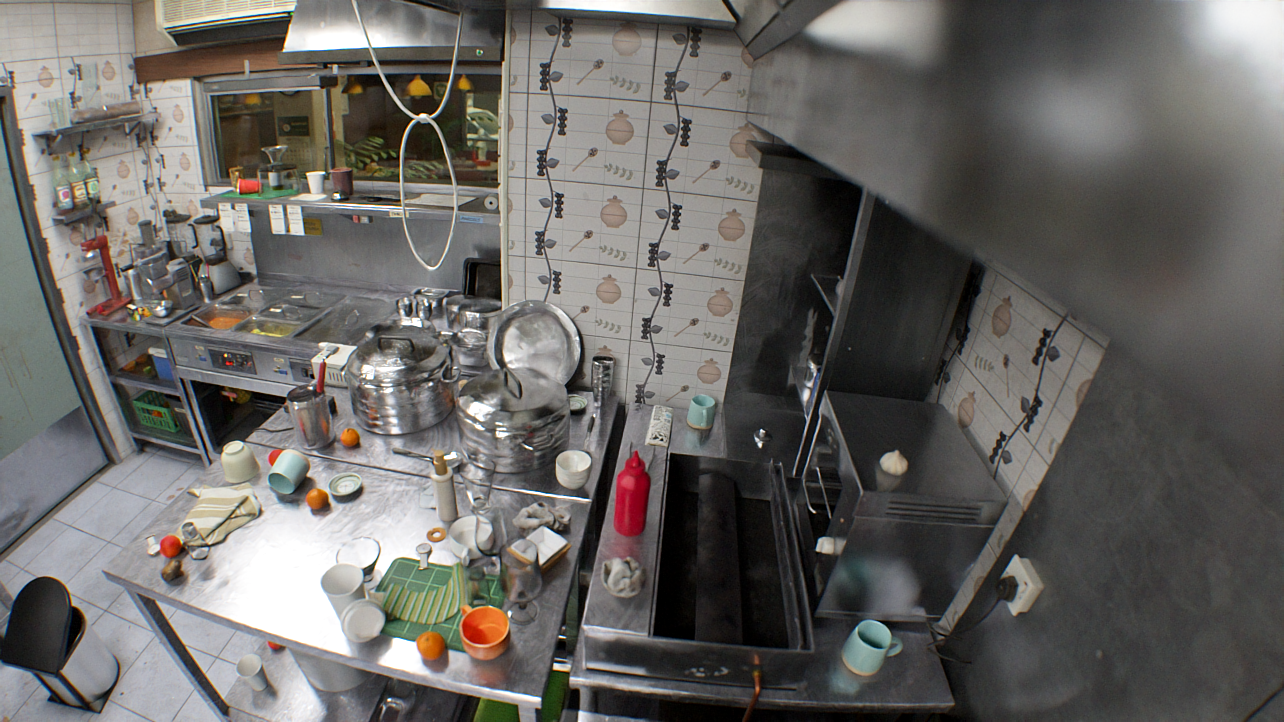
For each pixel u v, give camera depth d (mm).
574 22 1491
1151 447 721
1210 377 107
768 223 1683
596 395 1910
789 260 1731
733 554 1285
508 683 991
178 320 2188
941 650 1254
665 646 1006
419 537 1306
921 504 1034
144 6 2080
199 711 1490
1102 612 757
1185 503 634
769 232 1696
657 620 1188
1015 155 206
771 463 1513
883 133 376
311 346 2099
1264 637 453
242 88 2045
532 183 1727
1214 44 101
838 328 1411
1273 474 85
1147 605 664
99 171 2158
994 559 1119
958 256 1291
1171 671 584
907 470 1098
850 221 1655
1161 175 126
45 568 1785
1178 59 115
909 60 329
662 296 1870
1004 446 1156
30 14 1538
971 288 1389
